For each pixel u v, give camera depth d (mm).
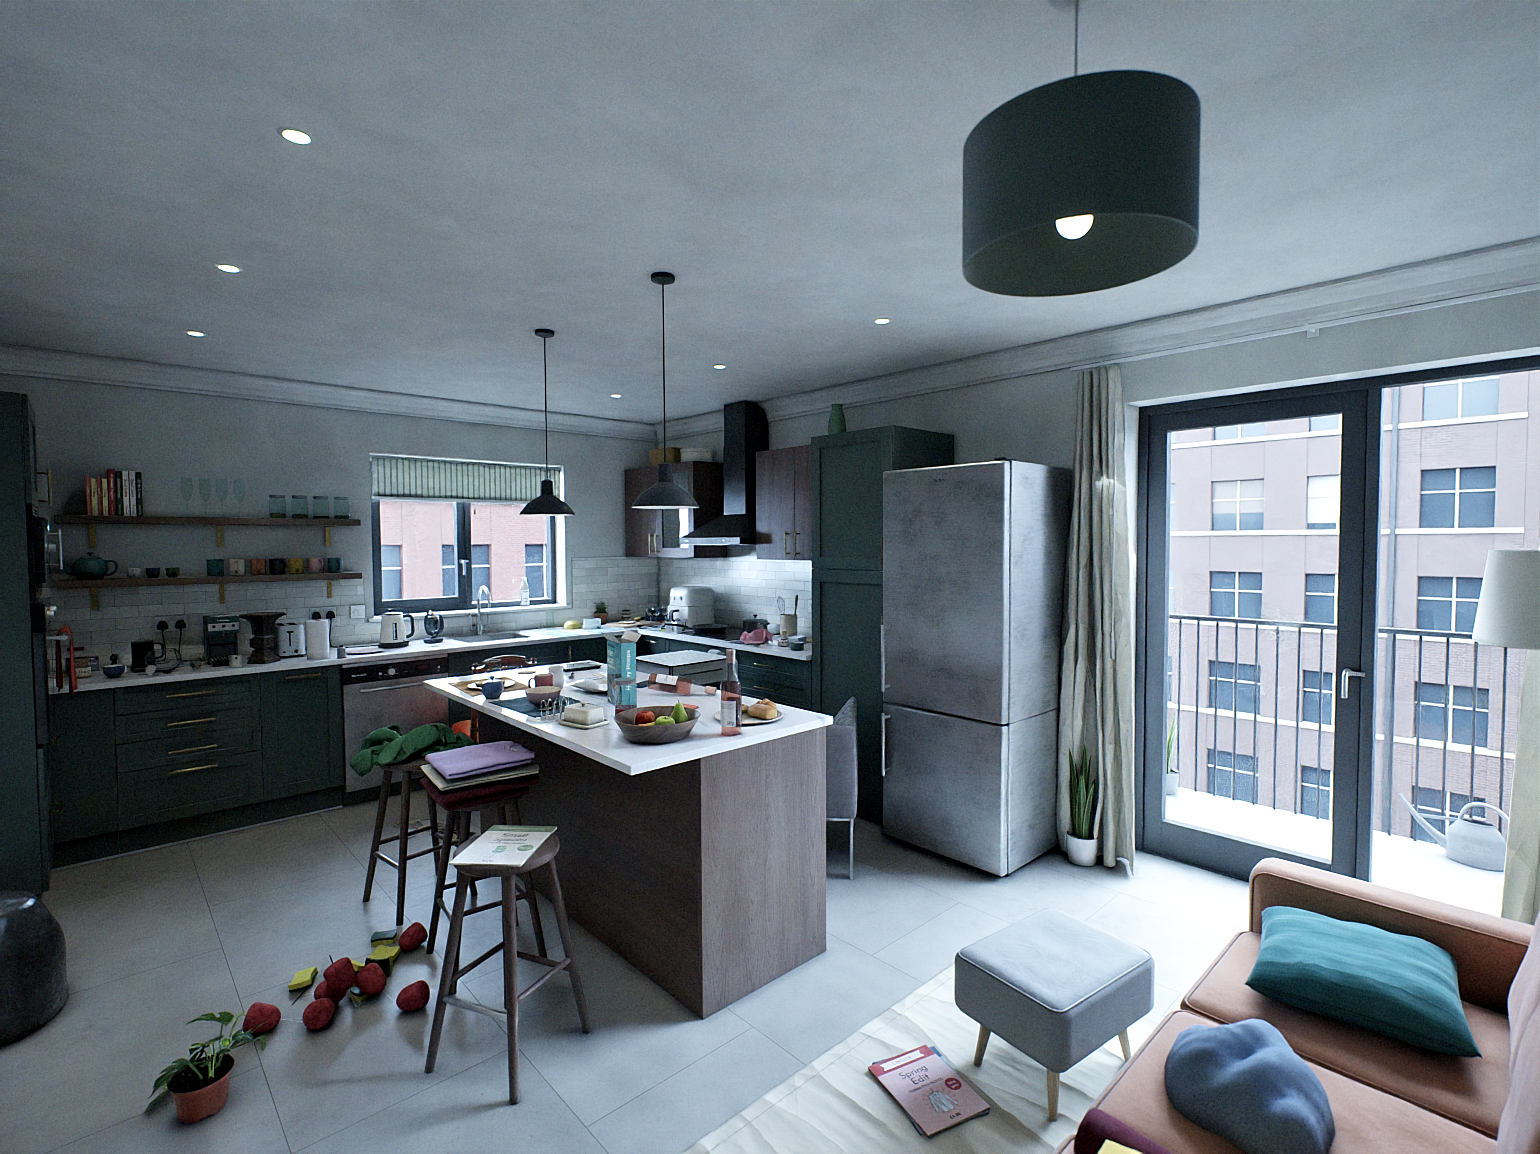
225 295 3005
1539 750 2483
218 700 3963
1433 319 2762
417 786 4732
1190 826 3609
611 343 3763
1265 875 2213
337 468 4828
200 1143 1955
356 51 1517
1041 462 3910
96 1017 2477
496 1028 2411
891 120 1777
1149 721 3714
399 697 4567
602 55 1534
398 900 3070
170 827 3889
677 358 4079
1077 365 3741
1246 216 2317
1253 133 1842
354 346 3795
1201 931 2983
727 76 1605
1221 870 3495
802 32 1467
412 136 1836
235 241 2468
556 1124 2012
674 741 2491
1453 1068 1615
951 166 1997
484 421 5463
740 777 2533
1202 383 3337
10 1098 2117
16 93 1653
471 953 2851
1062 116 1173
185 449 4295
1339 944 1864
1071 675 3647
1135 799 3764
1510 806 2527
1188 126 1191
